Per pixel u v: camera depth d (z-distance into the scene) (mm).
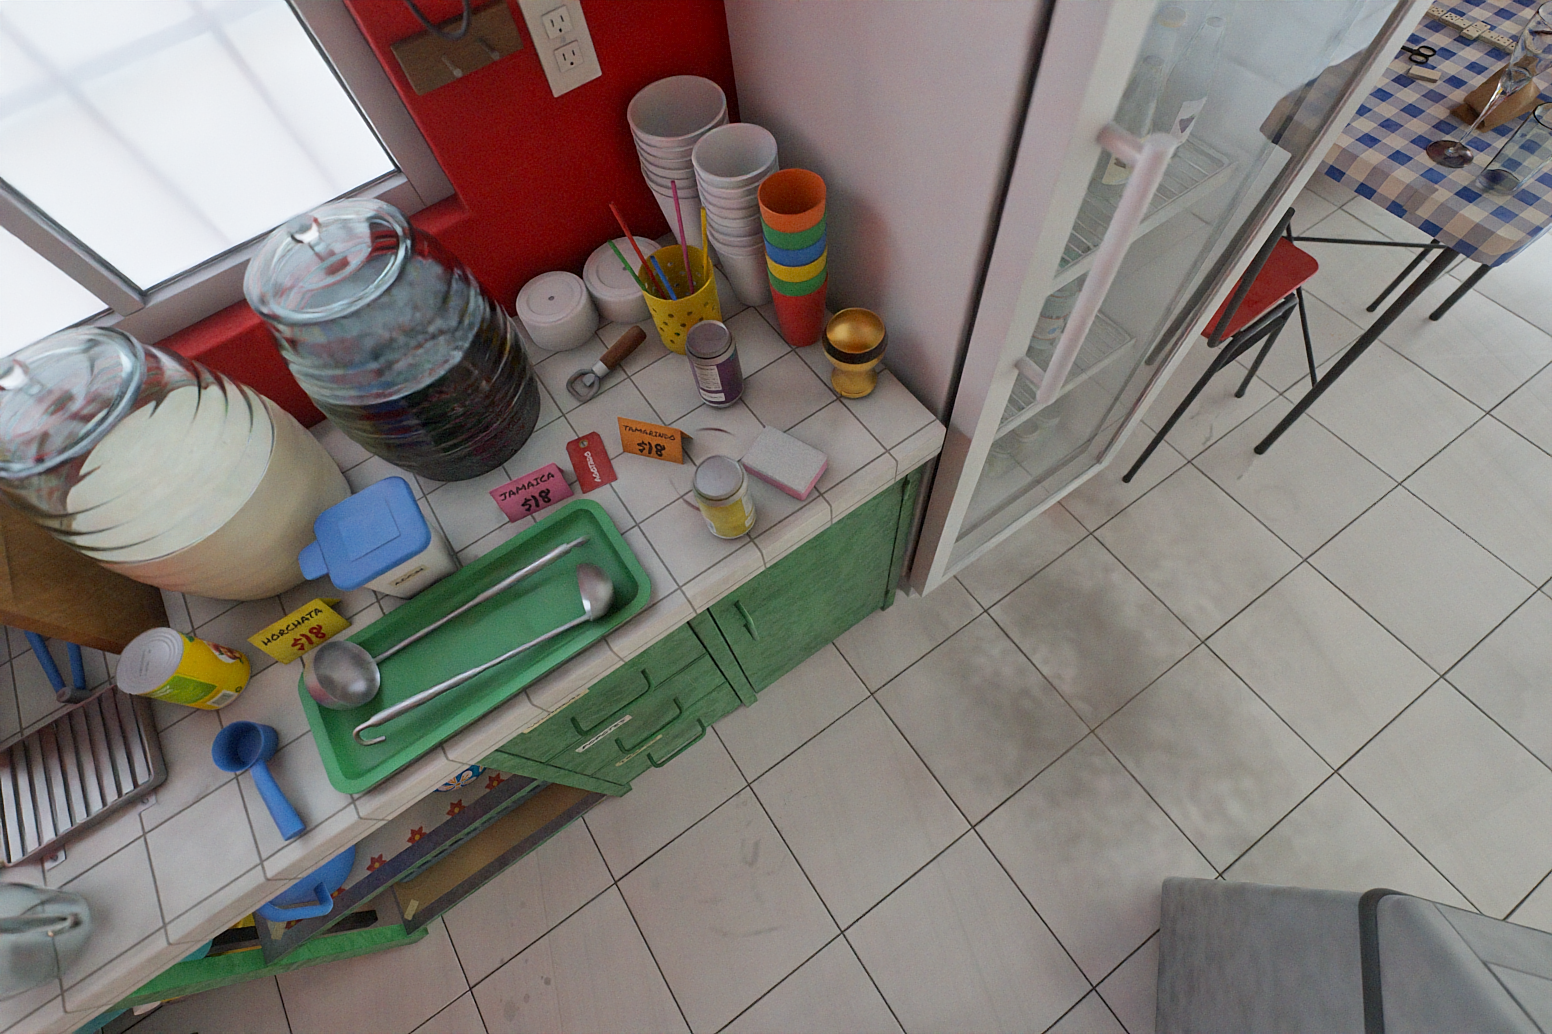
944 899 1407
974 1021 1316
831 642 1660
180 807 804
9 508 783
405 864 1093
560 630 844
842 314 914
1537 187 1134
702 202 908
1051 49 520
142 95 724
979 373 849
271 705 848
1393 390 1822
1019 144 612
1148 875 1395
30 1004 728
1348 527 1672
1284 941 971
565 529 912
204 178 805
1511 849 1362
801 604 1231
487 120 860
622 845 1502
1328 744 1471
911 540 1408
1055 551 1708
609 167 1002
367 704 835
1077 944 1355
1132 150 553
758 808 1511
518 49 808
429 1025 1388
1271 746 1478
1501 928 774
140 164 764
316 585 915
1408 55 1296
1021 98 579
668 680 1133
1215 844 1409
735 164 919
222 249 869
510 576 861
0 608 691
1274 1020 956
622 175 1024
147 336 871
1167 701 1535
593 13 840
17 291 784
